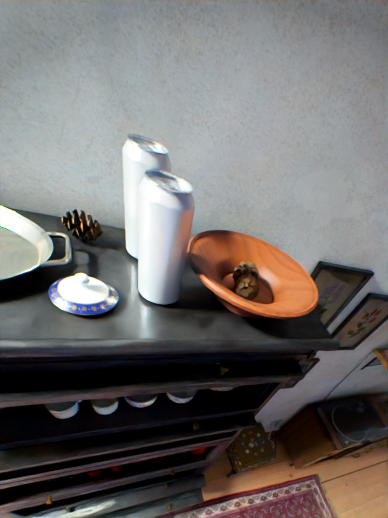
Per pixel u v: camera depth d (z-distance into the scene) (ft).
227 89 1.199
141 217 0.934
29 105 1.068
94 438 1.907
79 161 1.261
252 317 1.418
